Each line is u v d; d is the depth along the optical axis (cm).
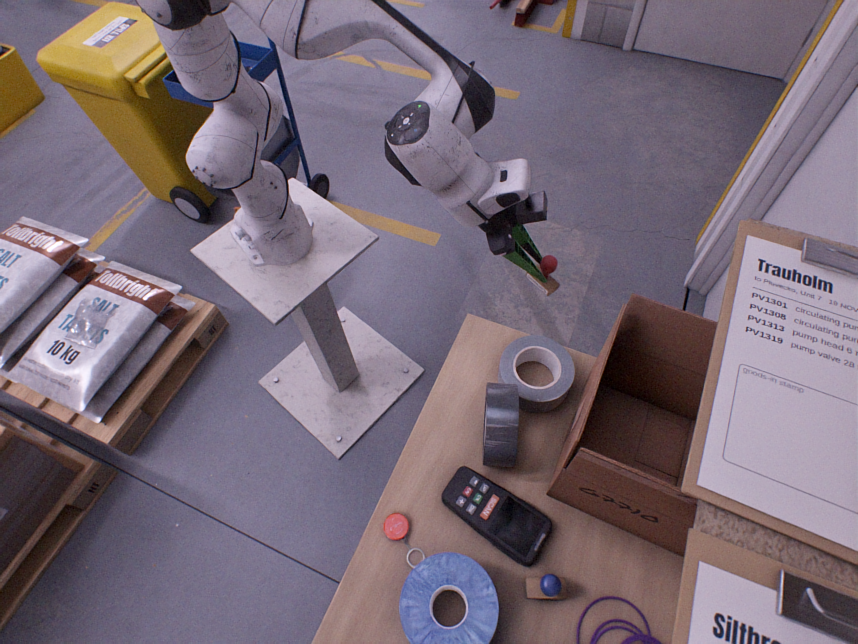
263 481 175.1
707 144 258.4
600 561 77.5
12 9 360.2
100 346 167.4
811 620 36.2
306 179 234.9
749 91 280.4
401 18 69.0
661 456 85.3
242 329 208.4
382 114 279.9
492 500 80.1
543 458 86.3
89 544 165.8
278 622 152.3
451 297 213.3
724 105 274.6
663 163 252.0
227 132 94.0
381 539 80.3
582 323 204.4
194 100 177.6
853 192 112.0
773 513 40.8
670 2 276.9
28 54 326.9
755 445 43.7
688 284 210.1
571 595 75.2
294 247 123.6
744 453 43.4
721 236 184.4
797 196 145.1
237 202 247.5
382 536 80.5
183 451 181.7
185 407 190.8
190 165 94.1
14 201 253.7
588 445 86.3
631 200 239.3
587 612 74.0
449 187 69.6
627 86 286.1
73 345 168.0
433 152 65.4
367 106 284.2
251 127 97.5
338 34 68.1
